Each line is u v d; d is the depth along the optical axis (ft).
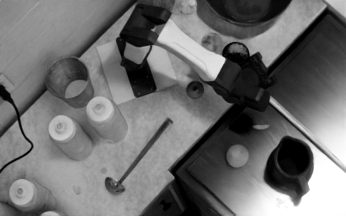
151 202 6.574
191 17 6.909
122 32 5.505
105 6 6.686
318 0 6.808
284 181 6.102
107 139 6.716
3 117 6.712
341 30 6.855
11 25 5.612
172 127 6.673
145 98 6.768
